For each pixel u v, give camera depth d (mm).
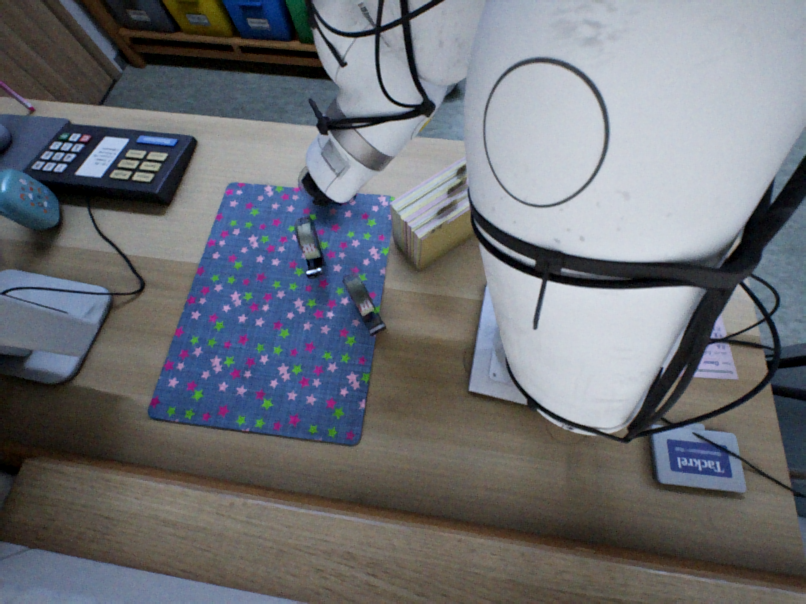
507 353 191
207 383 479
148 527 360
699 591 334
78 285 524
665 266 78
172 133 619
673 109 57
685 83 55
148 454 451
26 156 624
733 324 499
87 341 398
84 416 469
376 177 599
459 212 449
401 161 610
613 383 133
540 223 87
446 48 194
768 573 385
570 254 88
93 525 362
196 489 375
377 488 433
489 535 377
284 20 1652
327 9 227
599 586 337
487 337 488
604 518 418
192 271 542
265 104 1877
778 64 52
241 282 531
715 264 81
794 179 72
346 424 457
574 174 72
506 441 450
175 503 368
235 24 1698
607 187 70
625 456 441
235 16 1659
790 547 404
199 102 1890
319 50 271
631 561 354
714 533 411
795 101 56
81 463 409
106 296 518
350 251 546
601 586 337
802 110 58
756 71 53
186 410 467
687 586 336
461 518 421
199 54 1872
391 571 344
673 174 64
